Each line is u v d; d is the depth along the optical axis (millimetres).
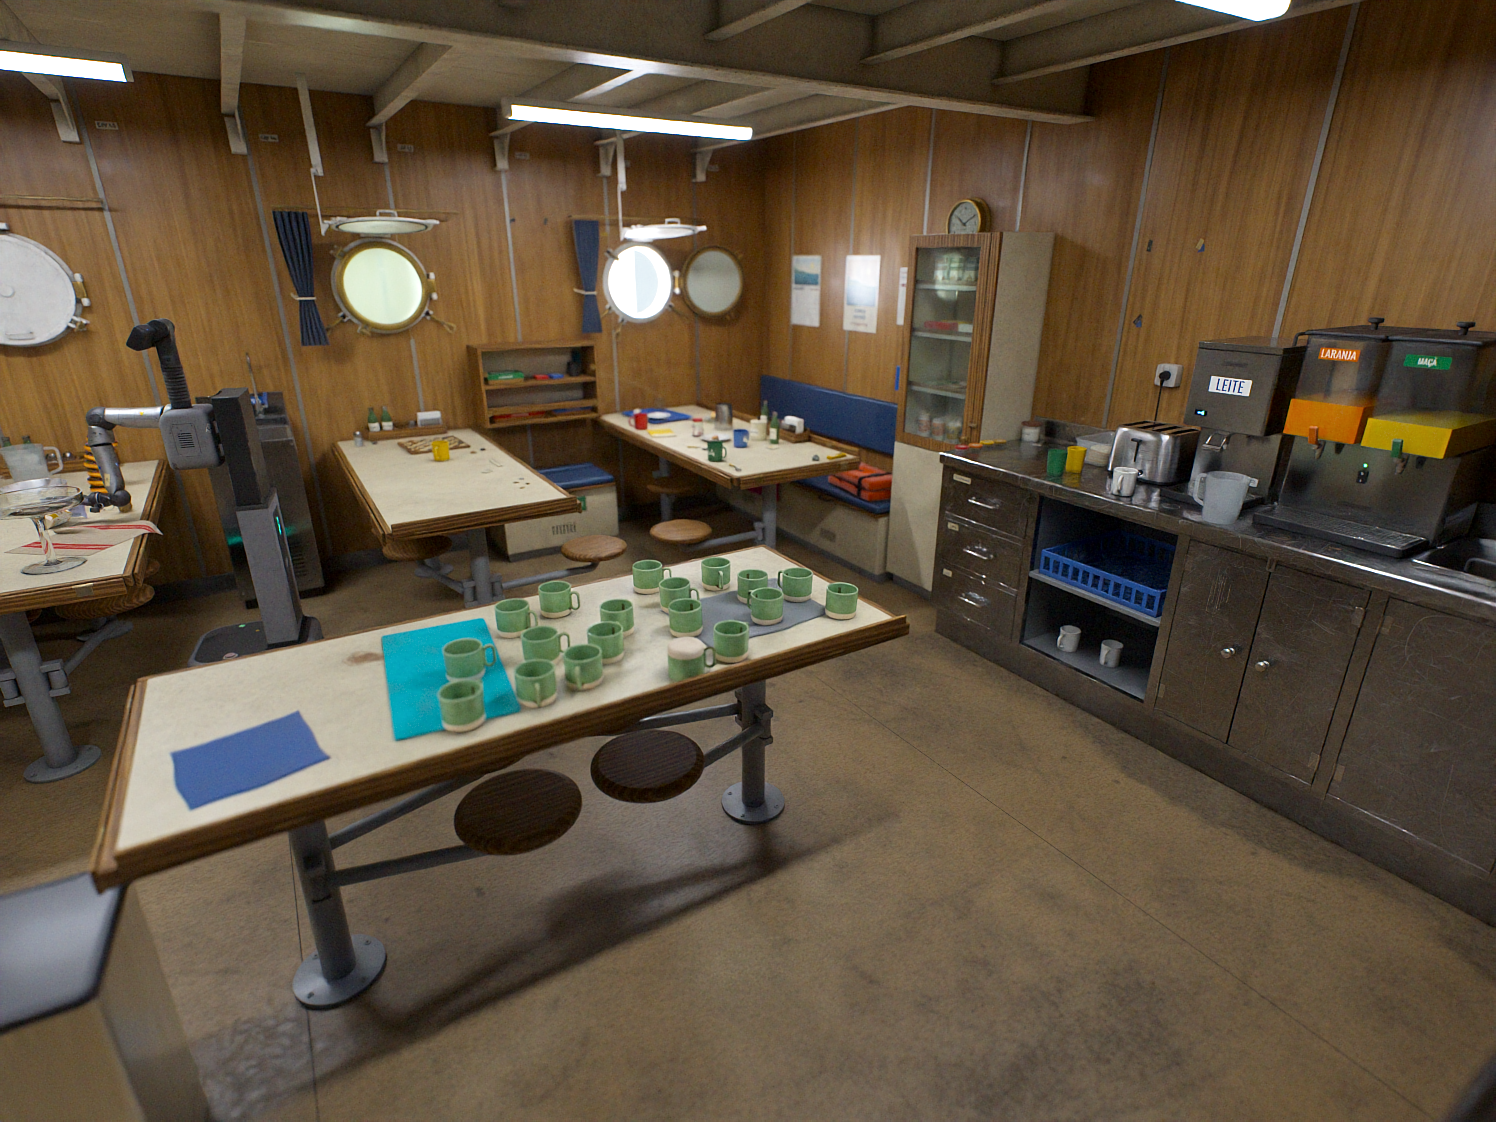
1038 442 3630
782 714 3118
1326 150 2584
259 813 1396
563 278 4698
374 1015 1889
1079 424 3519
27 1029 1199
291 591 3157
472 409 4650
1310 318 2705
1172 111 2961
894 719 3085
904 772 2769
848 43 2607
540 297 4661
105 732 3009
